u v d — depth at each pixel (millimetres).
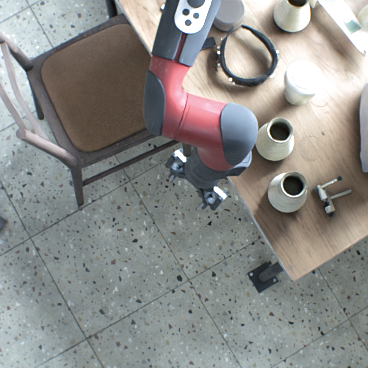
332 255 1570
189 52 1111
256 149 1620
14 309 2264
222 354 2244
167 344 2249
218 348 2248
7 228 2321
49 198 2345
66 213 2335
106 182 2360
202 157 1224
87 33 1993
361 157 1559
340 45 1679
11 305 2267
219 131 1137
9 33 2473
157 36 1120
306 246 1574
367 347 2253
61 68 1954
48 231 2322
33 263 2298
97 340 2248
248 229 2332
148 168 2372
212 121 1135
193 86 1650
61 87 1942
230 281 2295
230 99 1645
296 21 1620
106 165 2372
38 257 2302
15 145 2383
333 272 2305
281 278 2299
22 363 2226
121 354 2239
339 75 1662
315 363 2240
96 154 1916
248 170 1609
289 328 2264
